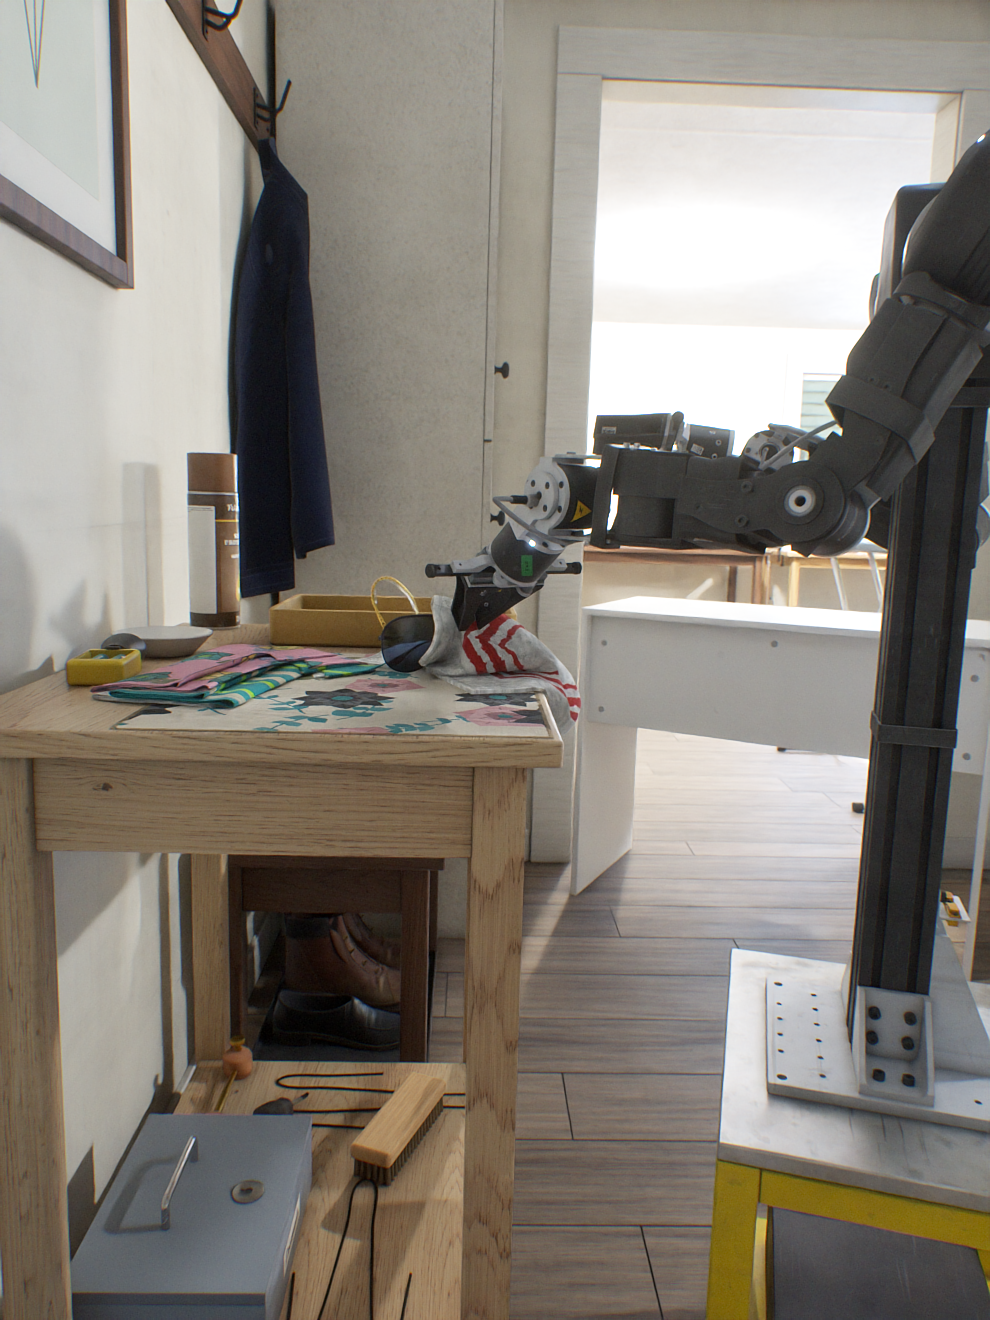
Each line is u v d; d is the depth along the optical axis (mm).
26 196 862
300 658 985
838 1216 755
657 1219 1334
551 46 2369
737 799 3308
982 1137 787
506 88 2381
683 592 6931
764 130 3248
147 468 1261
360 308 1973
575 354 2464
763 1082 855
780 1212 1005
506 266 2444
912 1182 734
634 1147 1483
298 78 1905
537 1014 1866
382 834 766
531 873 2586
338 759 720
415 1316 960
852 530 707
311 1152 1198
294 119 1916
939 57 2378
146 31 1219
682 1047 1764
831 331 6682
